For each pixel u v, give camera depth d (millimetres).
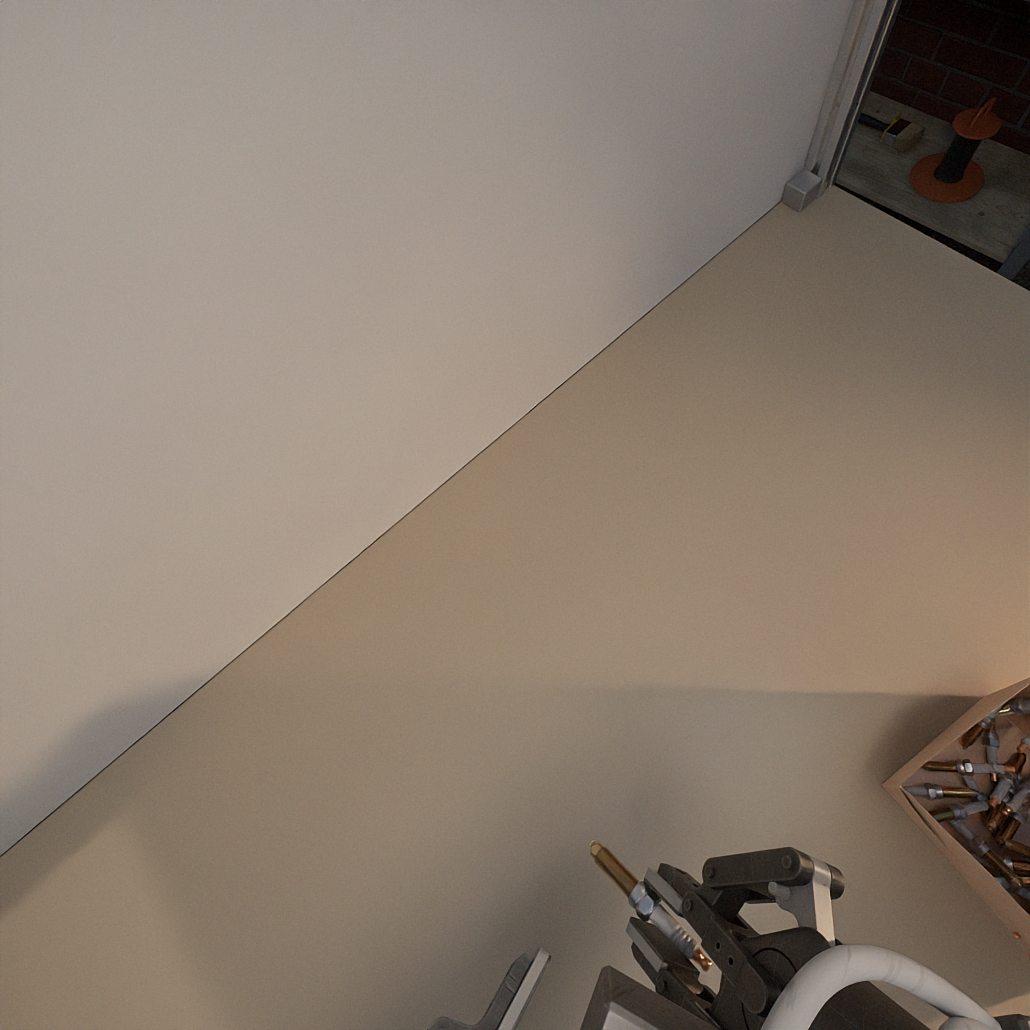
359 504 721
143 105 325
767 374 810
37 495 437
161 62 317
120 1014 633
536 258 630
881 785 607
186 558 585
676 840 616
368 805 675
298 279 460
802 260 874
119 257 367
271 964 629
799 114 787
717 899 269
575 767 657
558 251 647
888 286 834
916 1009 537
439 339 615
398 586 773
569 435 820
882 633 662
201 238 392
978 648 641
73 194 331
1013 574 665
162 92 326
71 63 295
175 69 323
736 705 656
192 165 360
